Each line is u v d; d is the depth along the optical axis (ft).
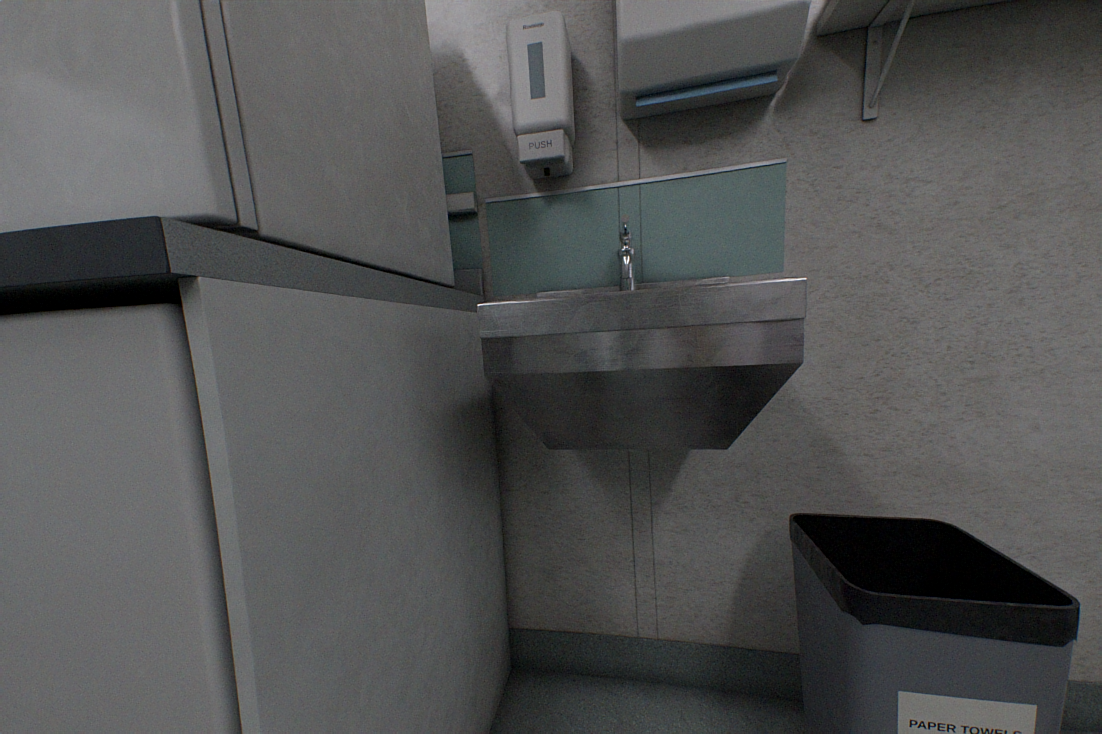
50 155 1.241
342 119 1.721
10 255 1.019
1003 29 2.274
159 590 1.153
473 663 2.530
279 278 1.238
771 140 2.511
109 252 0.972
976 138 2.348
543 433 2.146
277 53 1.429
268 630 1.174
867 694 1.848
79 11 1.170
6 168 1.273
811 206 2.515
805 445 2.681
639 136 2.632
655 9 2.152
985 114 2.330
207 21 1.203
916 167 2.408
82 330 1.093
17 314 1.145
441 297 2.249
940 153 2.383
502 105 2.755
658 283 2.666
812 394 2.637
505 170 2.801
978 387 2.486
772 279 1.517
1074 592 2.532
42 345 1.119
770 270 2.589
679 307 1.579
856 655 1.855
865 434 2.615
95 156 1.216
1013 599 1.968
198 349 1.043
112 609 1.187
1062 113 2.274
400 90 2.176
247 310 1.135
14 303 1.344
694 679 2.987
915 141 2.395
